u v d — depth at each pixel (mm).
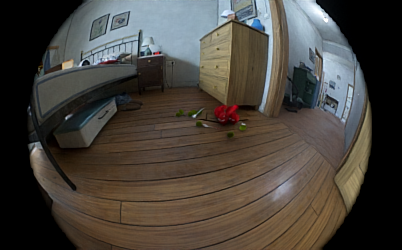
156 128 736
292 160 476
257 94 1016
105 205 232
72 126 353
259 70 881
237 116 787
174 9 1157
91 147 485
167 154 530
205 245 185
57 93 161
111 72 758
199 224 252
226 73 878
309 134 733
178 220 260
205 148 583
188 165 478
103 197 257
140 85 1525
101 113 635
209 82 1287
